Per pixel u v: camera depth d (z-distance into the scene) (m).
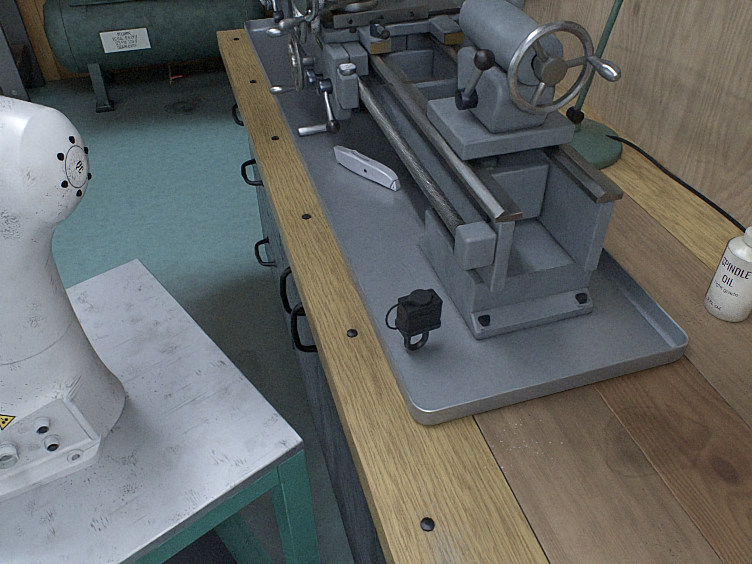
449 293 0.818
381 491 0.617
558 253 0.775
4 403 0.640
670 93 1.025
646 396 0.702
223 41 1.526
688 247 0.905
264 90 1.314
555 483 0.622
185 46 3.015
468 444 0.657
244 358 1.833
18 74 2.803
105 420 0.723
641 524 0.589
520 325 0.771
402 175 1.052
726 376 0.723
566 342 0.761
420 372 0.727
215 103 3.105
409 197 1.002
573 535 0.581
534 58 0.653
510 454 0.647
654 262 0.880
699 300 0.820
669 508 0.601
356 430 0.671
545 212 0.803
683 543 0.575
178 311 0.883
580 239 0.738
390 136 0.869
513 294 0.762
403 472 0.632
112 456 0.706
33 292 0.599
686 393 0.705
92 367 0.707
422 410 0.656
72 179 0.521
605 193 0.675
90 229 2.319
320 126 1.151
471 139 0.709
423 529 0.585
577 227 0.739
